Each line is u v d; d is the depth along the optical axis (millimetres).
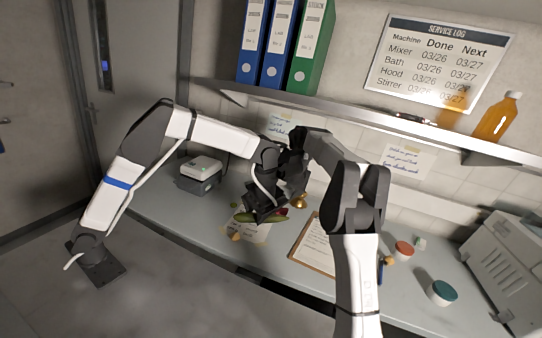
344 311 273
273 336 378
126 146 319
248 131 437
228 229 692
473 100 596
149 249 522
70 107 1425
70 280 400
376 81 687
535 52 493
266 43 594
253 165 491
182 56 916
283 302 451
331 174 358
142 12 963
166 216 694
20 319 912
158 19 949
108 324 343
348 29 655
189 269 492
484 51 535
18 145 1198
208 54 879
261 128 932
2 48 977
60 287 382
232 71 875
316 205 914
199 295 435
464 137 451
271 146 444
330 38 666
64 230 515
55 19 1133
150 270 467
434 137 478
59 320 329
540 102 532
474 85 579
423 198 751
